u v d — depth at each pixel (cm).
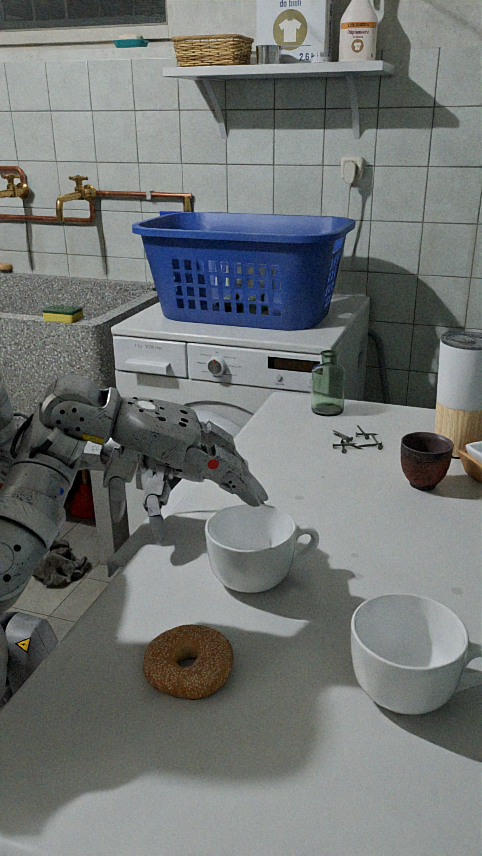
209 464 68.1
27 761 59.4
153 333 181.2
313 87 200.1
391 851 52.0
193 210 225.6
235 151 214.1
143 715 63.9
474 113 189.6
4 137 237.4
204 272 178.7
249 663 69.8
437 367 219.5
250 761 59.2
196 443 67.7
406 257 209.7
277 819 54.4
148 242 180.3
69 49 232.4
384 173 202.7
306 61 188.1
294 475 106.7
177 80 211.7
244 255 172.7
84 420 65.4
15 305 256.9
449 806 55.4
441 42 186.3
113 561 89.4
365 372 227.8
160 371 181.7
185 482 108.8
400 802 55.7
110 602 78.8
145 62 212.6
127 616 76.5
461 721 63.1
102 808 55.4
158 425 66.4
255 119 208.6
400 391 226.4
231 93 207.9
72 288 246.4
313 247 167.9
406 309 215.7
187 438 66.7
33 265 253.1
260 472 107.6
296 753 59.9
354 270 216.2
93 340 191.9
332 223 195.1
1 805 55.7
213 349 177.1
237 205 220.3
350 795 56.3
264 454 113.5
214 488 103.0
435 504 98.4
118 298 241.9
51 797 56.3
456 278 207.4
